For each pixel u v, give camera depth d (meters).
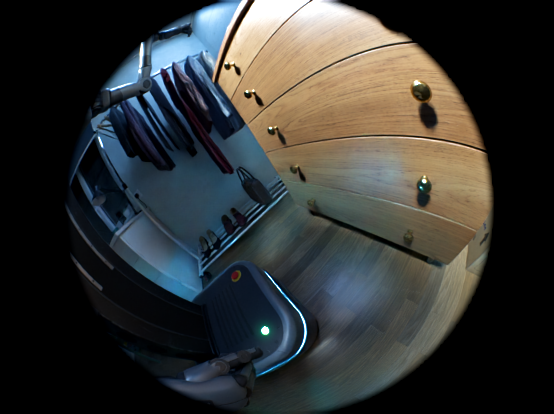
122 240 0.335
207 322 0.283
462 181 0.063
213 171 1.072
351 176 0.313
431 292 0.168
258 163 1.288
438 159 0.097
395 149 0.166
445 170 0.092
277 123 0.369
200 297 0.397
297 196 0.678
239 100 0.389
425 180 0.128
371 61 0.076
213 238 0.965
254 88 0.294
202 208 1.097
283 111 0.310
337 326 0.304
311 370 0.190
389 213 0.276
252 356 0.082
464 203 0.068
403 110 0.104
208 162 1.024
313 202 0.591
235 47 0.168
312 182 0.482
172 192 0.904
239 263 0.461
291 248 0.710
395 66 0.055
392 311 0.232
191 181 0.983
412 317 0.162
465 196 0.063
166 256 0.641
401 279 0.292
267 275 0.440
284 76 0.206
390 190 0.235
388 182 0.227
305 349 0.228
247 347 0.193
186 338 0.163
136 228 0.499
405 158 0.159
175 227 0.979
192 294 0.630
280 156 0.514
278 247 0.764
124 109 0.204
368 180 0.275
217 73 0.301
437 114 0.056
